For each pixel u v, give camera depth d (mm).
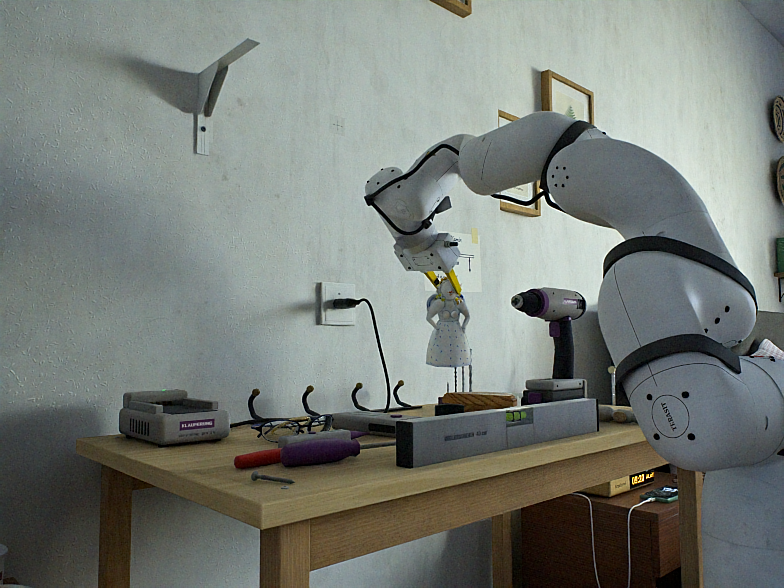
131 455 768
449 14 1585
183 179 1079
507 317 1781
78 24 976
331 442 712
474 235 1600
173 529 1031
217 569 1079
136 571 988
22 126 915
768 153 3476
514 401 1117
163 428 816
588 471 928
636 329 544
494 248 1655
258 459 689
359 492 599
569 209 710
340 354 1287
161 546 1016
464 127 1600
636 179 637
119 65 1016
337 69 1326
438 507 709
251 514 538
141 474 724
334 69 1320
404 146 1449
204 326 1089
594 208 680
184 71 1091
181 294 1064
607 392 2135
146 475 713
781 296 3485
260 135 1188
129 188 1015
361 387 1250
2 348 882
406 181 982
